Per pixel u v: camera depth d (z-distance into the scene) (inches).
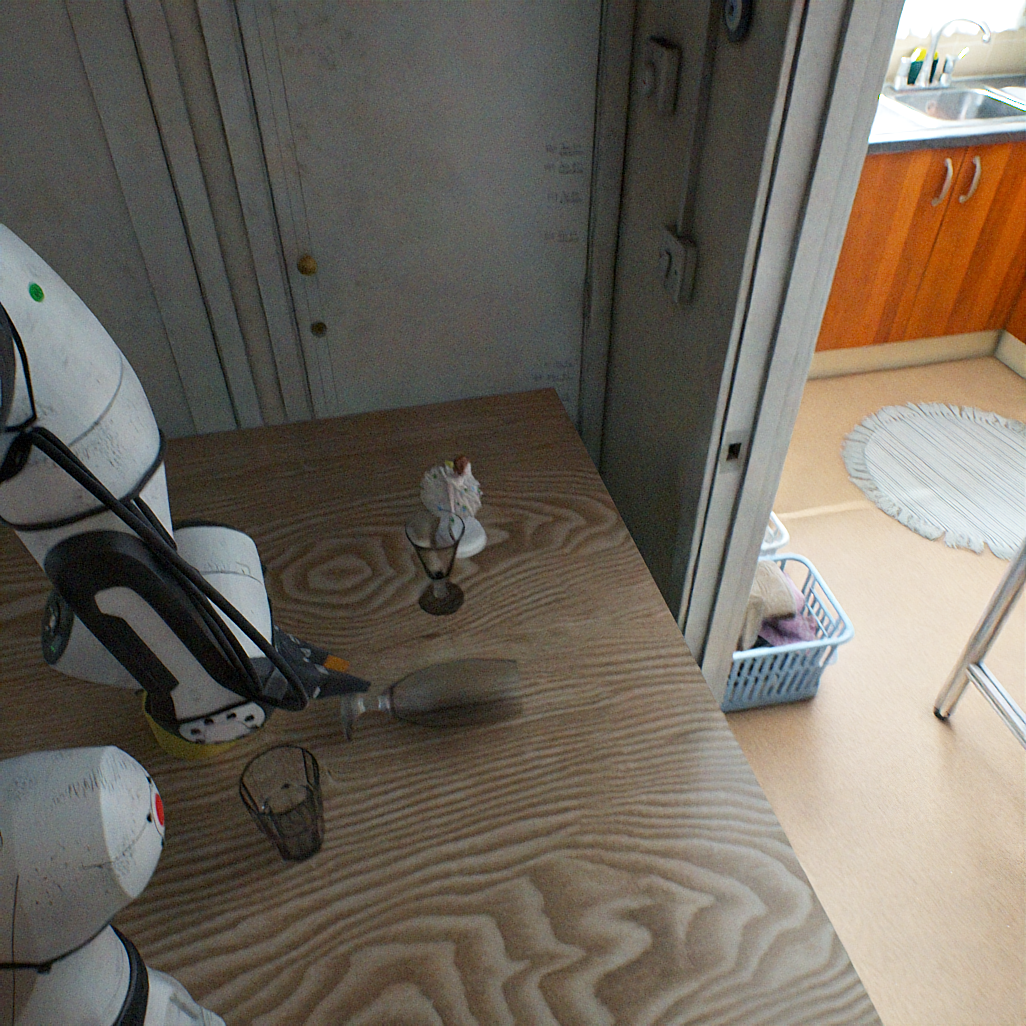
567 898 31.85
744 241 39.53
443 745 37.03
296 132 50.20
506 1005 29.04
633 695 39.03
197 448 54.15
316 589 44.40
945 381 126.17
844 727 79.42
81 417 17.49
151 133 48.54
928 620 89.65
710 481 48.79
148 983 25.70
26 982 19.54
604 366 65.21
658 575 60.94
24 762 19.42
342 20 47.01
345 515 48.98
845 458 111.66
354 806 34.82
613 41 50.20
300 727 37.80
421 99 50.55
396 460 53.03
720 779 35.67
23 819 18.20
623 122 53.42
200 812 34.65
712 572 53.77
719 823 34.14
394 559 46.12
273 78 48.11
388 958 30.24
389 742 37.17
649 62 45.89
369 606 43.44
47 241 51.36
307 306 57.41
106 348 18.07
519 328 62.15
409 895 31.98
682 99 45.24
